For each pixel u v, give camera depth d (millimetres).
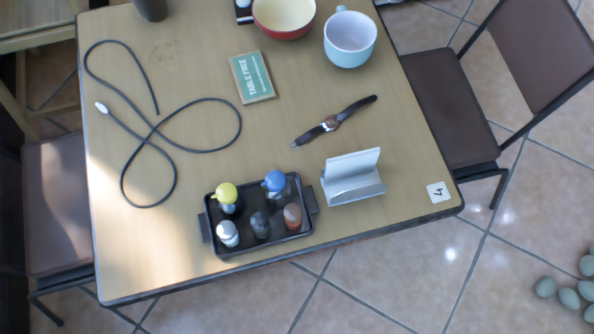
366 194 885
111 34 1074
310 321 1488
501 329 1473
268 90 992
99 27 1083
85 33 1076
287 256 854
